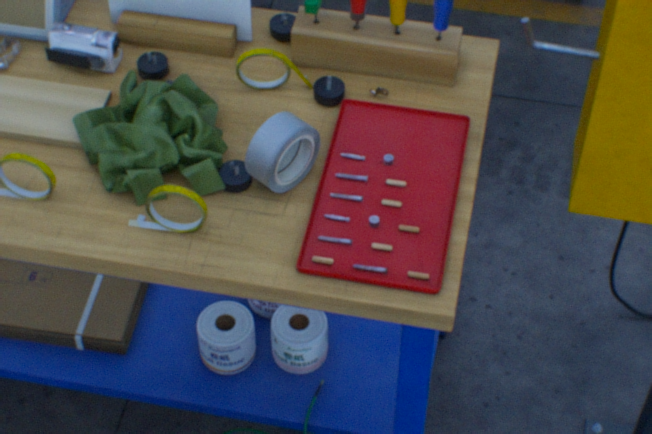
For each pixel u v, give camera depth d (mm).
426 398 1892
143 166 1800
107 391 2334
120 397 2341
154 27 2008
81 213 1798
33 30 2042
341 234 1766
